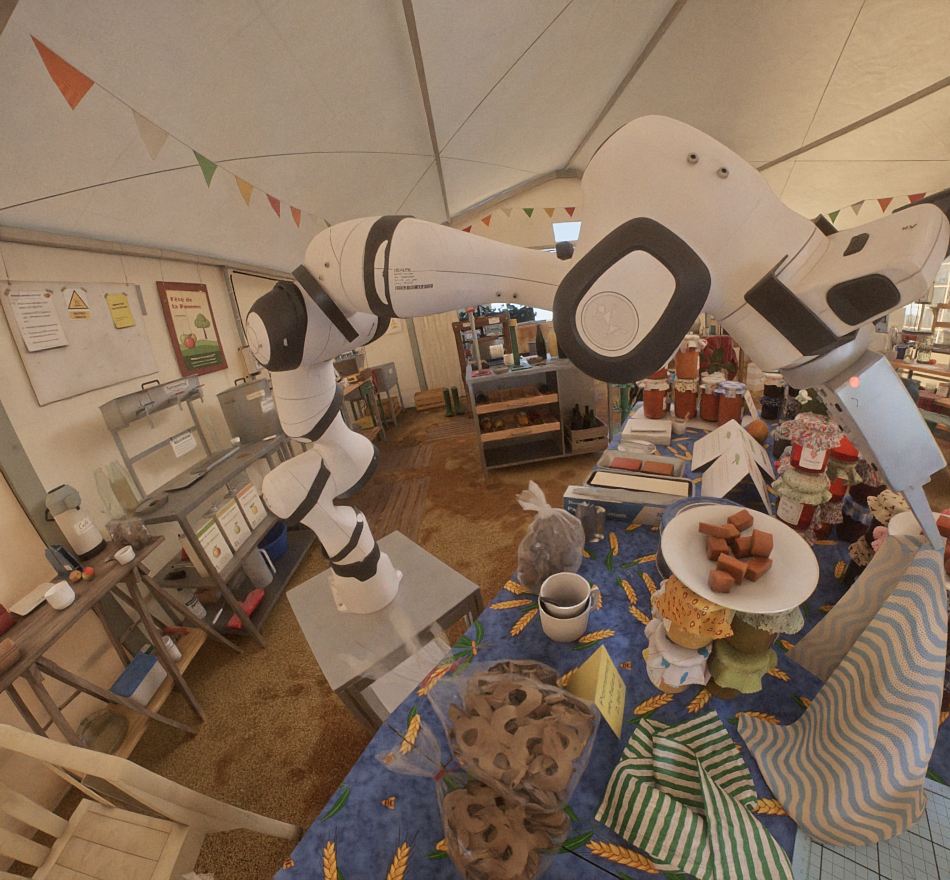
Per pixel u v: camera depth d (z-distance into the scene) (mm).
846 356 117
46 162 570
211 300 2088
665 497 609
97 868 272
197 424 1752
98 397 1178
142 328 1442
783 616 225
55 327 907
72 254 946
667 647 309
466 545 1938
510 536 1938
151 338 1533
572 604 475
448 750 324
